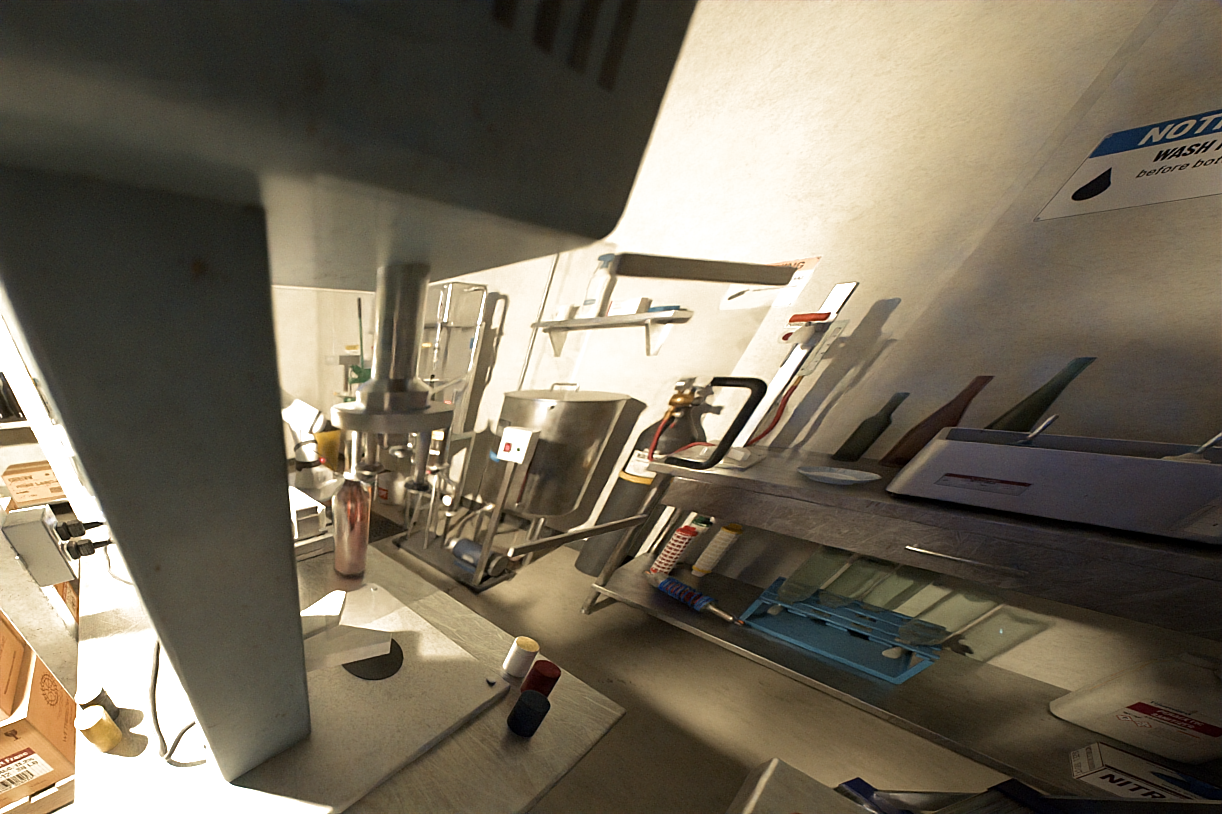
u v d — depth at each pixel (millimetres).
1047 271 947
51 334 130
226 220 139
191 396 164
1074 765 876
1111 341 912
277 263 229
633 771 1069
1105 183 866
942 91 983
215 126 101
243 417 181
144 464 168
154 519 184
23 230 114
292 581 260
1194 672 848
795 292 1279
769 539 1529
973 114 961
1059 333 958
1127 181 848
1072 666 1081
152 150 103
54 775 957
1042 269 951
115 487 166
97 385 144
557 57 137
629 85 158
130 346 143
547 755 397
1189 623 678
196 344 155
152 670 512
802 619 1366
